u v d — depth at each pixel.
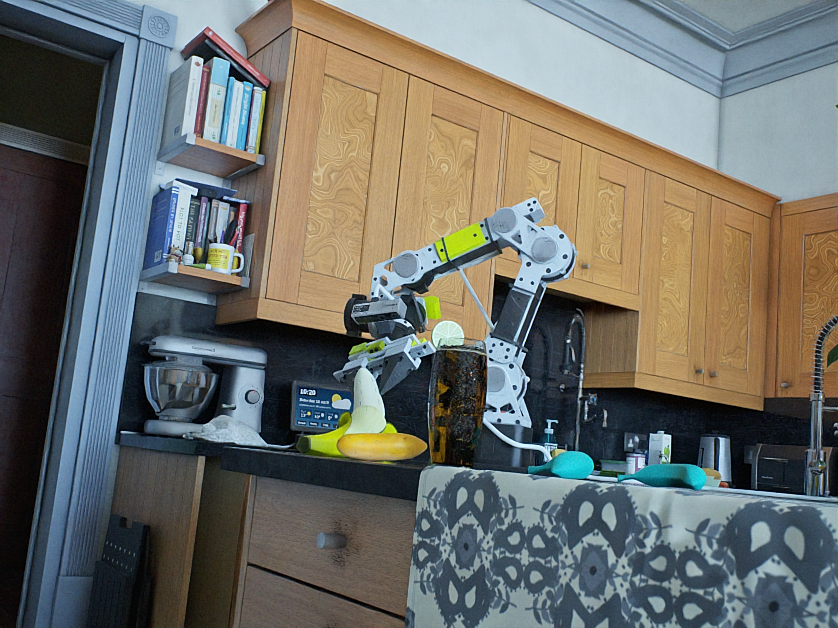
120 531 2.459
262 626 1.218
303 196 2.832
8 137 4.220
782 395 4.175
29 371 4.204
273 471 1.193
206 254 2.807
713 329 4.049
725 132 4.717
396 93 3.078
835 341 4.015
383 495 0.973
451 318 3.153
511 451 1.392
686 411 4.399
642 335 3.755
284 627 1.169
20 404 4.180
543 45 4.012
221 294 2.963
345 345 3.260
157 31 2.905
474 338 3.209
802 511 0.580
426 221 3.126
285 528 1.212
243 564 1.296
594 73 4.202
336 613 1.074
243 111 2.853
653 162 3.866
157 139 2.913
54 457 2.720
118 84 2.846
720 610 0.611
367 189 2.988
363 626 1.024
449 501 0.872
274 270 2.752
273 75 2.913
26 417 4.192
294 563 1.176
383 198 3.015
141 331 2.817
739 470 4.293
